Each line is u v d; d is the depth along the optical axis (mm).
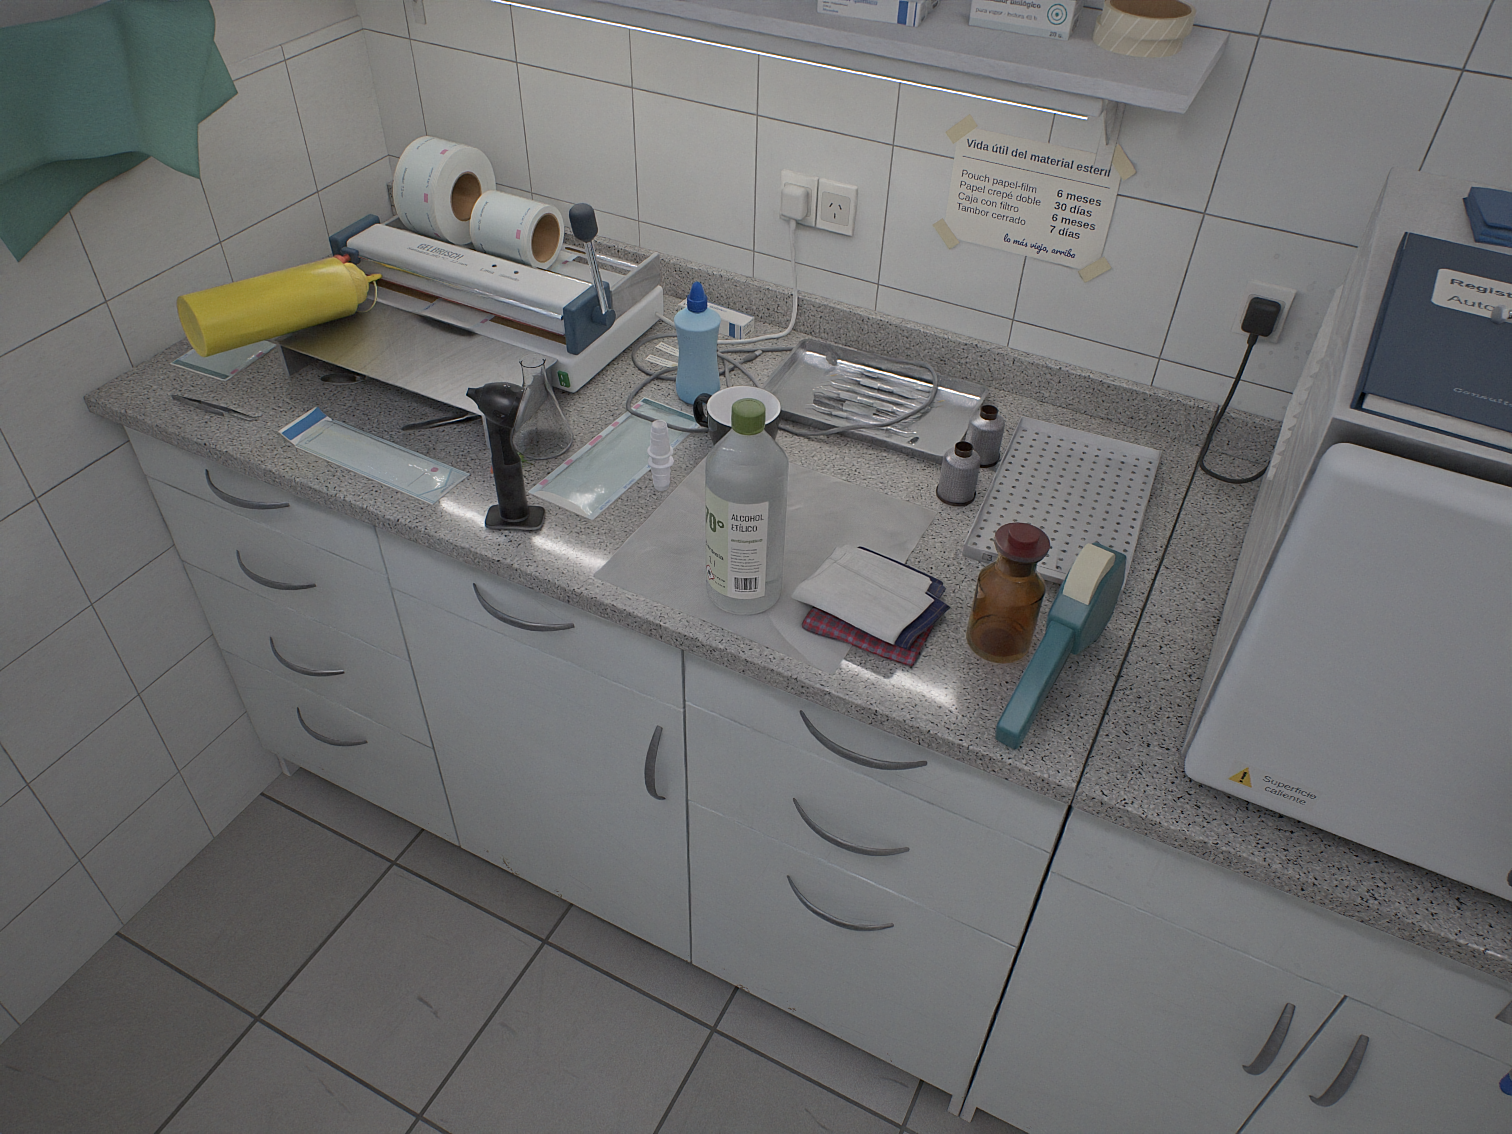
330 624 1675
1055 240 1446
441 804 1878
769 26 1223
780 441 1494
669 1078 1768
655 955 1920
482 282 1535
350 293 1535
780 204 1594
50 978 1827
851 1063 1792
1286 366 1409
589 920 1965
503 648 1489
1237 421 1459
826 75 1459
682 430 1492
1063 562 1327
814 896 1501
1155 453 1473
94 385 1548
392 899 1986
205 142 1578
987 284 1530
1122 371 1515
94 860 1829
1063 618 1115
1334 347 1042
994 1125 1727
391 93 1814
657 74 1571
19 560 1534
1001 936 1356
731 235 1675
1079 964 1317
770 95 1511
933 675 1193
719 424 1409
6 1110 1709
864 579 1258
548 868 1835
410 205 1626
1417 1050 1138
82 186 1439
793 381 1599
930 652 1217
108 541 1652
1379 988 1110
